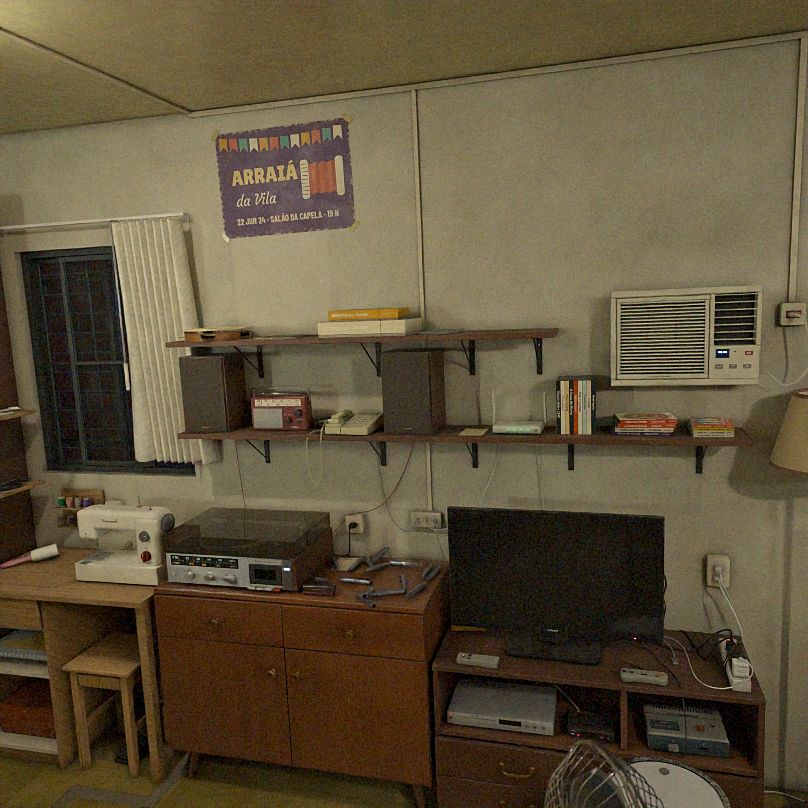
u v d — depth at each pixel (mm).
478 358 2627
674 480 2509
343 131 2627
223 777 2760
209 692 2613
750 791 2137
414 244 2624
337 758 2510
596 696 2563
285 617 2476
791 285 2306
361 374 2761
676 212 2371
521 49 2228
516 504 2677
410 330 2489
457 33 2069
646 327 2337
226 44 2080
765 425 2402
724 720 2397
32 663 2913
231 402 2746
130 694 2747
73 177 2964
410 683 2386
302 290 2772
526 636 2500
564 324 2525
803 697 2510
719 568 2457
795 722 2531
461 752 2375
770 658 2519
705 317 2284
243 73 2342
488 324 2598
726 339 2278
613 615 2350
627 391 2504
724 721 2392
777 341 2352
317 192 2691
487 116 2484
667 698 2535
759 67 2244
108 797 2673
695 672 2256
